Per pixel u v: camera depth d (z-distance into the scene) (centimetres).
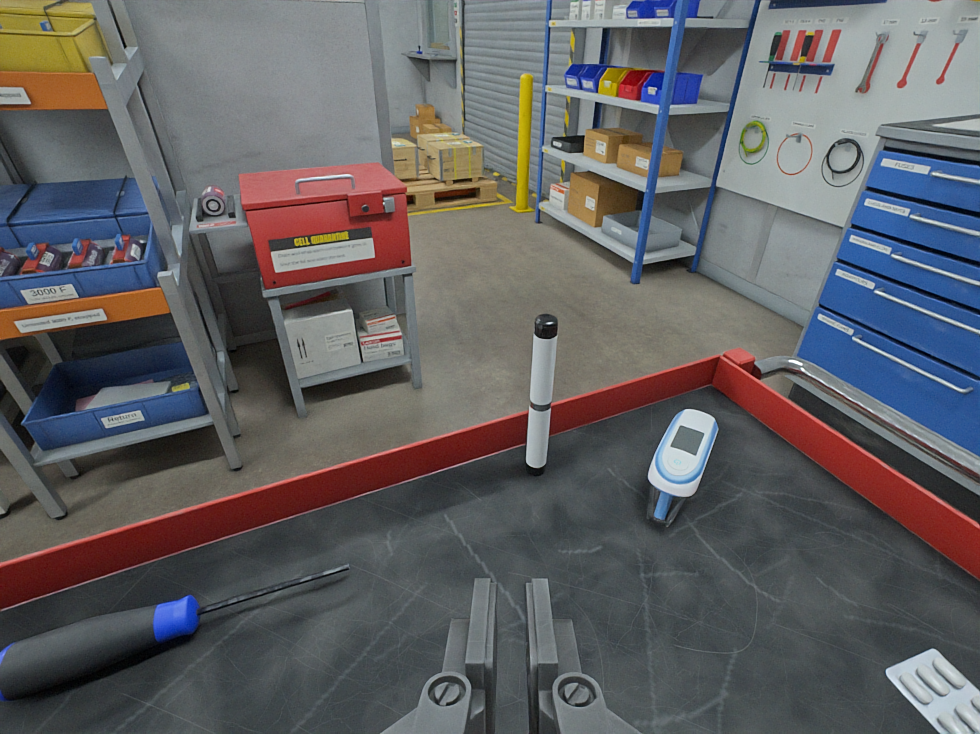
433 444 45.1
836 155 205.5
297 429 173.9
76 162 165.8
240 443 167.6
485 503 43.9
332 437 170.8
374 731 29.5
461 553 39.7
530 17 386.4
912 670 32.9
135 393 152.2
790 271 240.6
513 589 37.1
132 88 130.4
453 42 532.4
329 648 33.4
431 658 33.0
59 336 188.5
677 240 285.6
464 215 375.0
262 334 220.8
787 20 211.9
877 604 36.6
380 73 189.6
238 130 179.7
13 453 127.1
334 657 32.9
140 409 139.5
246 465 159.2
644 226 259.4
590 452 49.4
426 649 33.4
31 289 112.0
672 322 241.6
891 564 39.3
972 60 163.5
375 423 177.2
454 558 39.3
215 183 184.9
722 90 252.8
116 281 118.1
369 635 34.1
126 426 140.3
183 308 126.6
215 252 196.4
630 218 311.2
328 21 175.0
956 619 35.8
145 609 32.8
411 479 46.4
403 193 154.9
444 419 179.6
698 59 261.7
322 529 41.3
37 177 163.8
